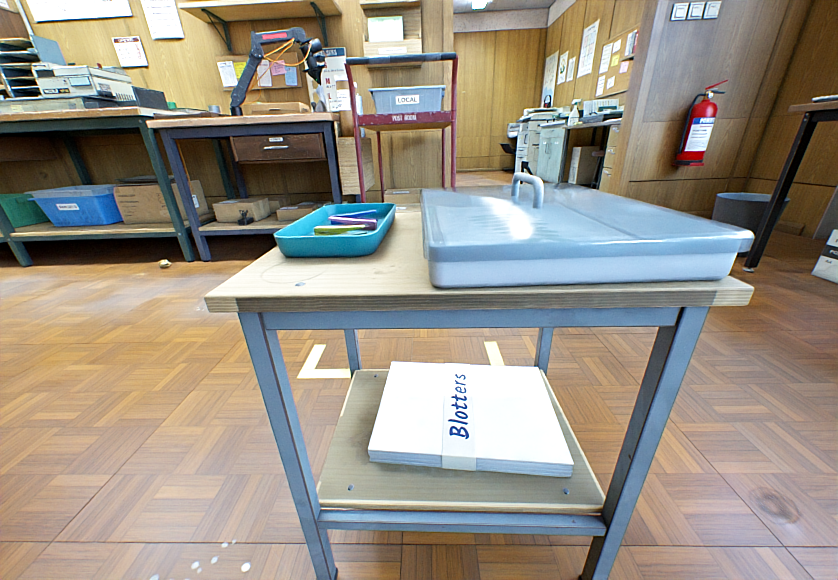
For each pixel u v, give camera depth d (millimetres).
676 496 595
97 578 514
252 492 633
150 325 1265
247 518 589
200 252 1935
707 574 489
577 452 490
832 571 486
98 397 899
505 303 268
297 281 300
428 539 546
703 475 630
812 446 678
